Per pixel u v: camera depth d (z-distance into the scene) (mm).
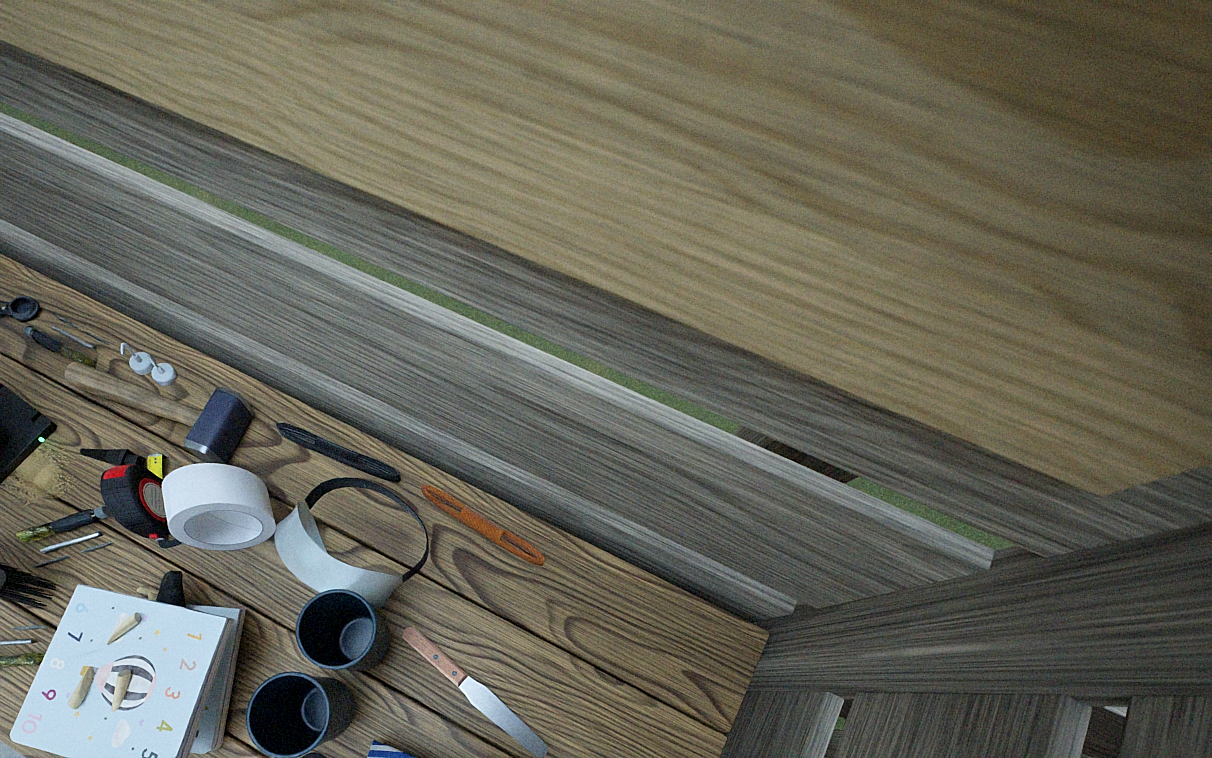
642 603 455
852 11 120
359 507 484
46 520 487
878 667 341
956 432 202
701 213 176
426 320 329
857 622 360
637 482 377
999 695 292
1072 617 227
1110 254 135
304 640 355
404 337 359
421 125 198
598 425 338
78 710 366
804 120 141
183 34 215
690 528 399
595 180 184
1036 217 136
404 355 380
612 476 387
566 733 429
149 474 451
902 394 199
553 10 147
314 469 495
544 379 323
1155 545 211
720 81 143
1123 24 104
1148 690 227
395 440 542
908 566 310
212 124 252
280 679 349
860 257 164
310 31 187
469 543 473
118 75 254
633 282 214
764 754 465
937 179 139
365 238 289
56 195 428
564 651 448
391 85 190
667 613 453
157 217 379
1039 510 230
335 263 341
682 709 434
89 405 518
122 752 355
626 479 381
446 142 199
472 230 231
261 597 464
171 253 418
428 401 426
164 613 383
